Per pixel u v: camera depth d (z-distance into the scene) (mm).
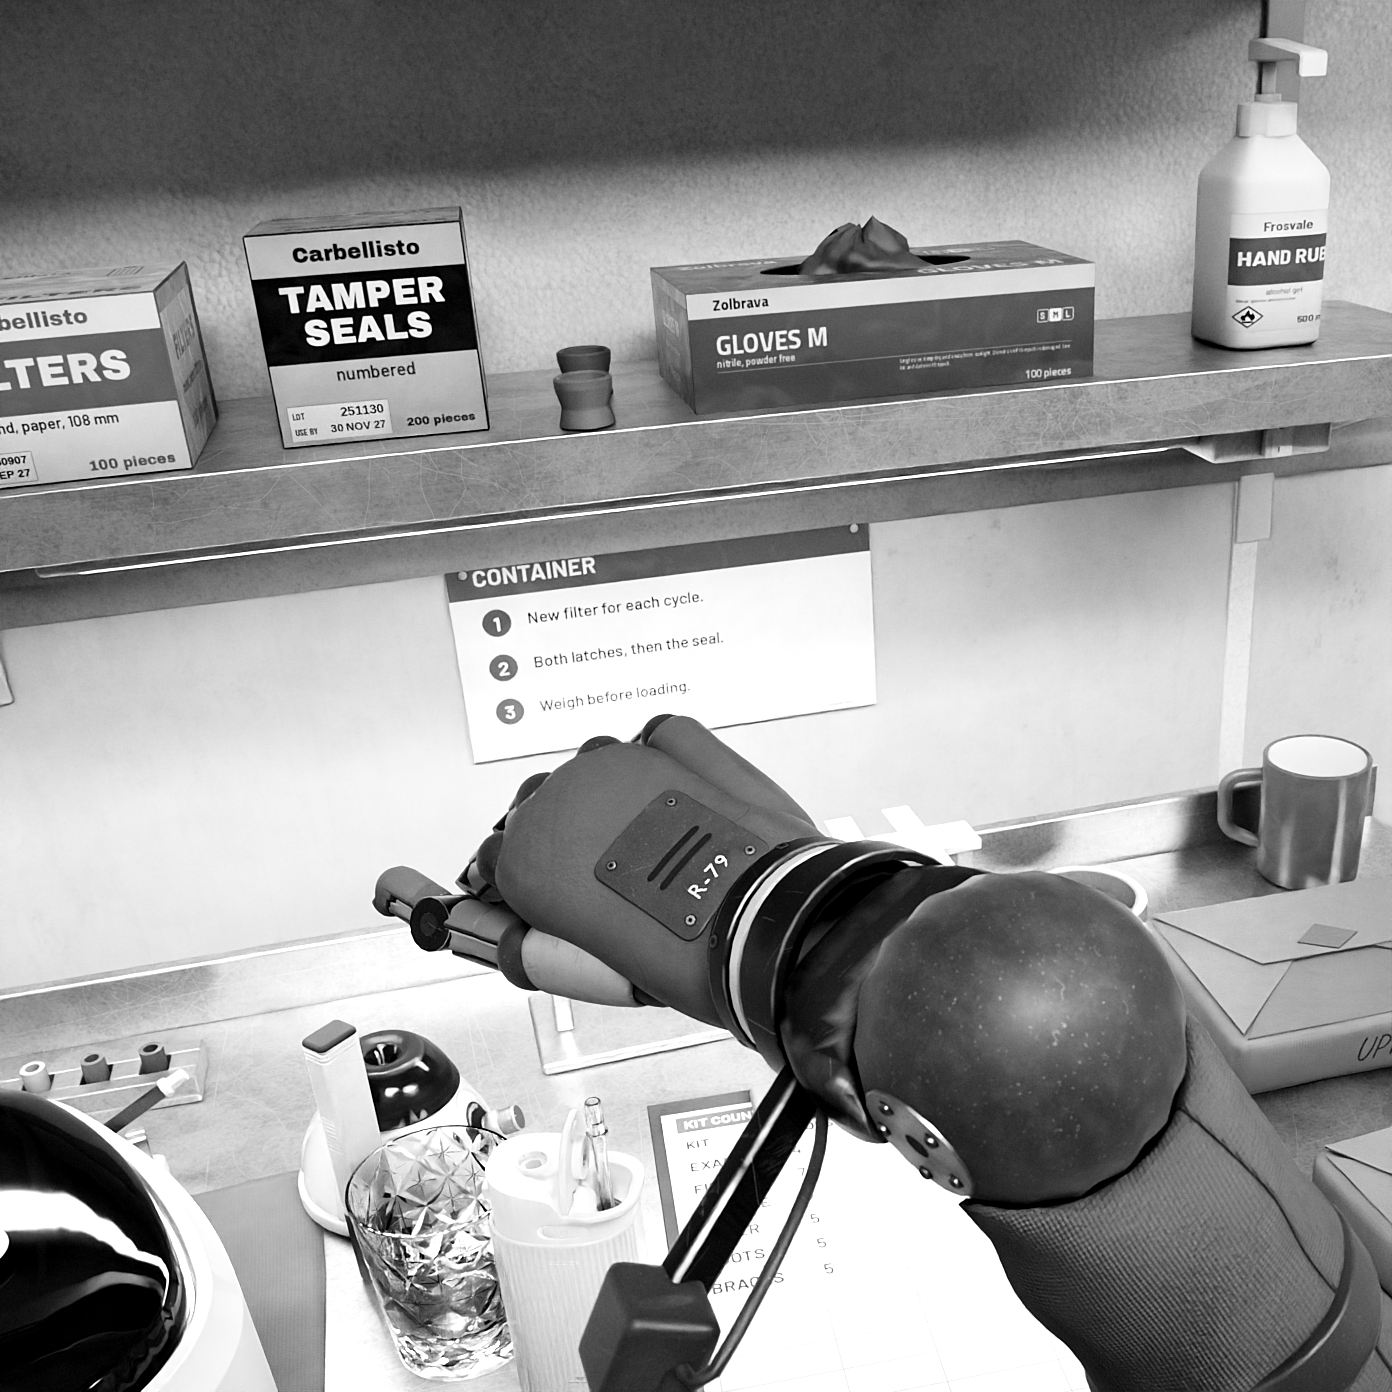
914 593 1176
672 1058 1020
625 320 1035
